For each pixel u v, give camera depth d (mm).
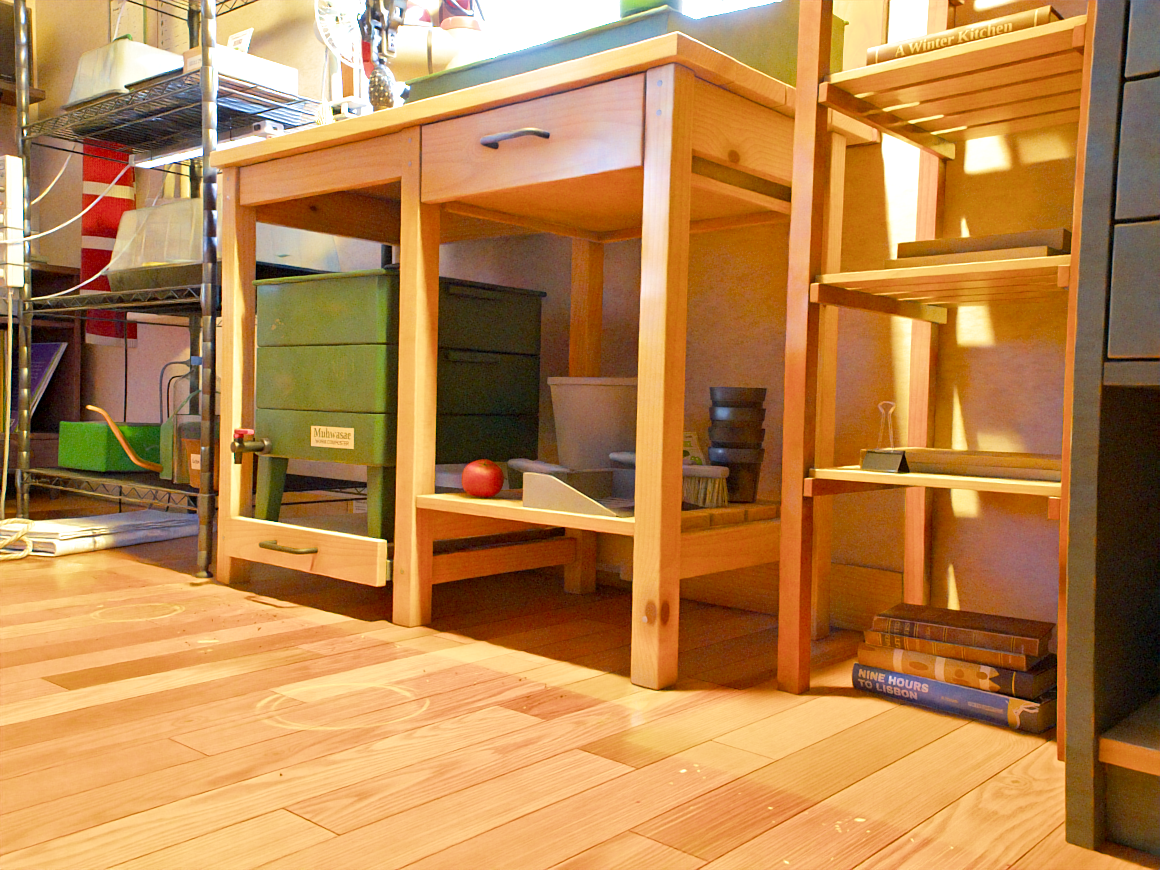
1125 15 874
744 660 1466
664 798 951
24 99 2548
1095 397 881
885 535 1660
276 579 2020
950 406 1593
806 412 1295
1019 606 1529
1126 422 935
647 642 1305
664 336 1288
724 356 1860
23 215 2550
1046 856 870
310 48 2693
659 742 1103
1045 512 1505
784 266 1780
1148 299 857
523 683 1315
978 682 1230
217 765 1017
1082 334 888
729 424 1606
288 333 1844
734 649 1529
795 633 1300
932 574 1611
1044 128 1511
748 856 839
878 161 1671
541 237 2159
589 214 1721
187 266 2218
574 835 867
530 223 1768
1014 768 1073
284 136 1807
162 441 2355
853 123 1598
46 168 3712
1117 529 924
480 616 1710
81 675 1333
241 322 1958
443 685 1299
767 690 1316
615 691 1290
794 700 1277
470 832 869
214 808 915
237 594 1865
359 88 2562
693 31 1340
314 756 1042
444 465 2360
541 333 2159
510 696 1257
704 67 1303
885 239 1662
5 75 3487
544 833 869
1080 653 889
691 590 1884
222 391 1973
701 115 1345
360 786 965
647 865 817
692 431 1905
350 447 1725
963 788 1010
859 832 895
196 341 2871
